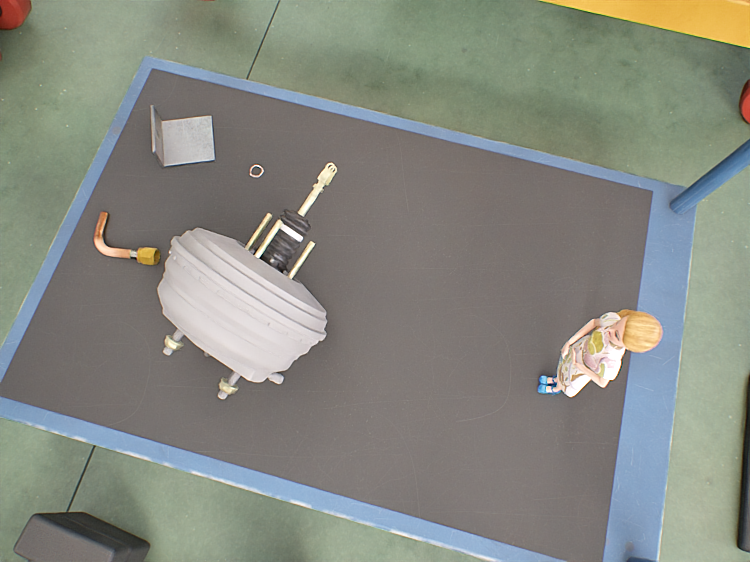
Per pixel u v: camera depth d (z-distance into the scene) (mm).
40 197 1092
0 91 1164
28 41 1204
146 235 887
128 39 1210
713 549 919
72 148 1126
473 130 1155
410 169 931
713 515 935
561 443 800
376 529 920
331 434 799
